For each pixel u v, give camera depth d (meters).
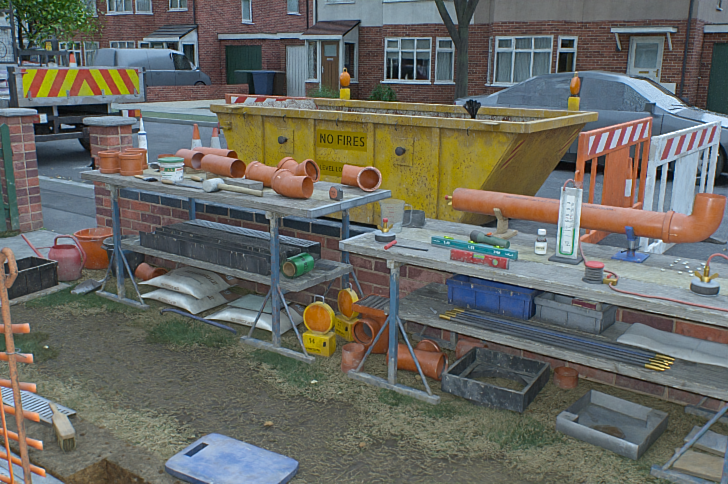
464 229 3.383
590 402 3.064
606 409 3.004
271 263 3.438
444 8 12.924
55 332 3.791
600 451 2.689
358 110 7.868
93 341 3.679
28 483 1.415
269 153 6.623
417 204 5.777
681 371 2.534
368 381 3.217
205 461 2.519
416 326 3.803
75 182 8.401
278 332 3.523
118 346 3.619
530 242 3.151
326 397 3.084
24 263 4.556
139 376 3.279
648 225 2.804
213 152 4.274
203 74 27.359
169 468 2.486
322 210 3.252
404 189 5.823
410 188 5.787
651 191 4.530
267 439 2.745
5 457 1.509
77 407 2.977
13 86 8.921
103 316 4.039
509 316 3.063
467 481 2.484
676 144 4.848
